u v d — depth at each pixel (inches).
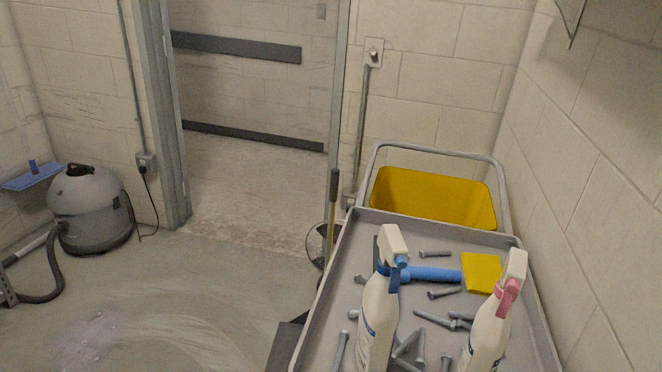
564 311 30.36
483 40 58.23
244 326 68.32
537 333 30.18
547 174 39.00
